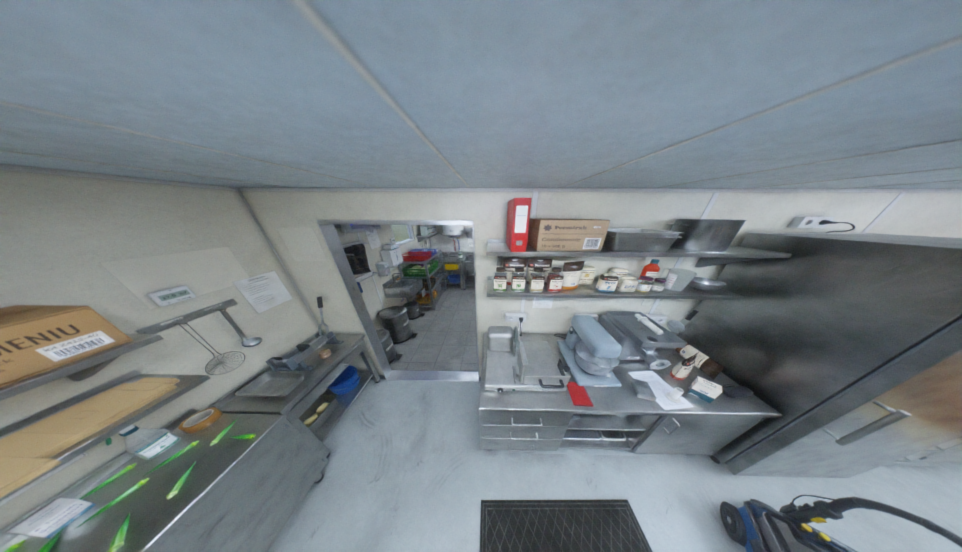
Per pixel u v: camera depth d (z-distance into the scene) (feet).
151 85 0.668
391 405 5.313
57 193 1.994
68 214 2.047
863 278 2.432
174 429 2.720
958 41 0.479
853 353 2.491
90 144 1.253
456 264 12.122
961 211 3.377
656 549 3.047
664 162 1.636
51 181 1.966
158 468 2.306
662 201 3.382
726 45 0.501
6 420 1.797
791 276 3.017
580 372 3.649
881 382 2.315
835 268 2.631
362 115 0.867
